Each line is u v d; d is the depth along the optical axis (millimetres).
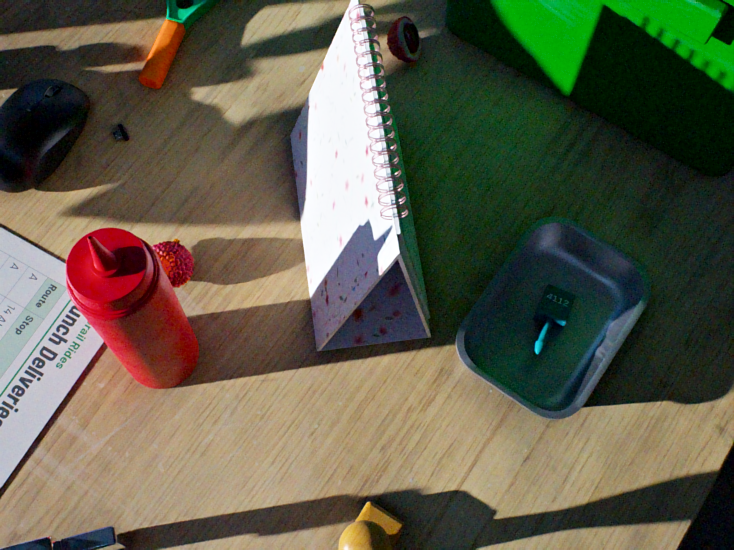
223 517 609
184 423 632
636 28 621
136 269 490
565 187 708
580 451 632
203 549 601
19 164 671
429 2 771
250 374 646
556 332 662
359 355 654
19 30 750
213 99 730
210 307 664
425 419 637
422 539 607
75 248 493
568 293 667
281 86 736
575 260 682
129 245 495
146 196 696
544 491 621
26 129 674
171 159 709
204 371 646
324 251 631
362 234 556
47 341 650
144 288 495
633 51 642
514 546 607
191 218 690
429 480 622
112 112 723
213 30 755
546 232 671
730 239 695
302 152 683
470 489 620
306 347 655
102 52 744
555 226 667
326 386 644
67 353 647
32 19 754
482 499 618
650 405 645
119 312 494
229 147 714
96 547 563
